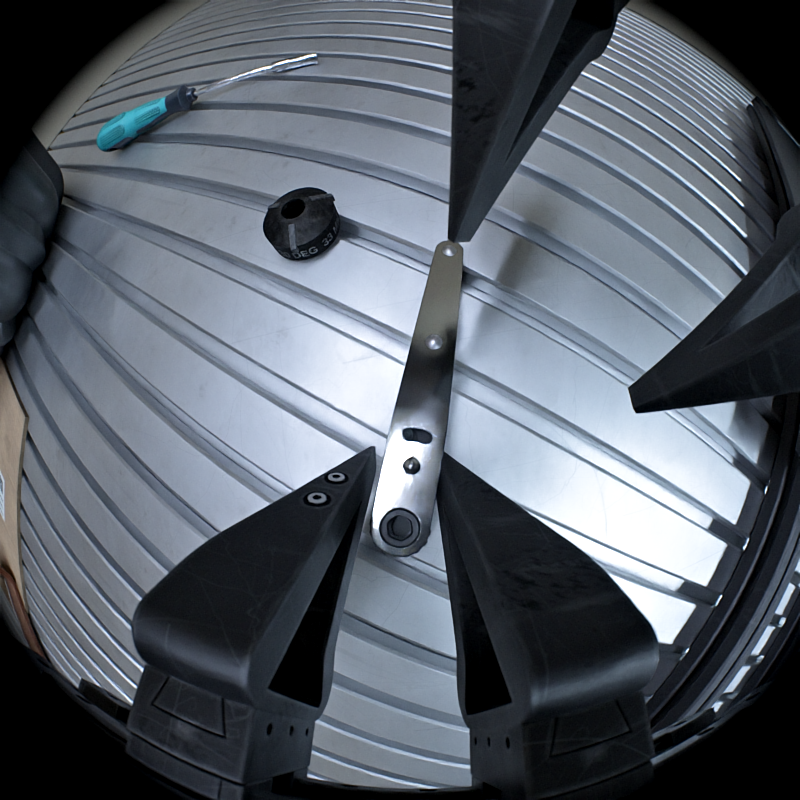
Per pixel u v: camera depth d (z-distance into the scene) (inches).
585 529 4.28
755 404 4.54
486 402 5.00
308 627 2.31
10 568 4.53
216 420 4.69
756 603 2.87
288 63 5.24
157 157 5.48
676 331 4.80
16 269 4.00
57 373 5.13
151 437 4.73
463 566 2.80
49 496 4.79
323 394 4.64
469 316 4.65
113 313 5.04
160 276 5.03
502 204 4.80
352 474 3.07
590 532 4.27
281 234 4.31
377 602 4.33
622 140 4.96
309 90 5.36
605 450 4.64
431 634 4.24
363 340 5.17
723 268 4.52
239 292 4.87
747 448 4.18
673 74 5.26
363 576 4.38
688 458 4.27
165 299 4.96
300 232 4.30
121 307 5.04
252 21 6.37
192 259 5.07
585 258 4.76
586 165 4.84
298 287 4.87
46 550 4.79
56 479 4.81
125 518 4.93
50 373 5.08
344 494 2.68
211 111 5.53
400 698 4.45
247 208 5.04
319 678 2.06
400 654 4.25
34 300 5.43
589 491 4.34
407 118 5.09
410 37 5.51
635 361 4.47
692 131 4.91
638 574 4.57
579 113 5.00
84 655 4.32
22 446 4.88
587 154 4.95
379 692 4.44
